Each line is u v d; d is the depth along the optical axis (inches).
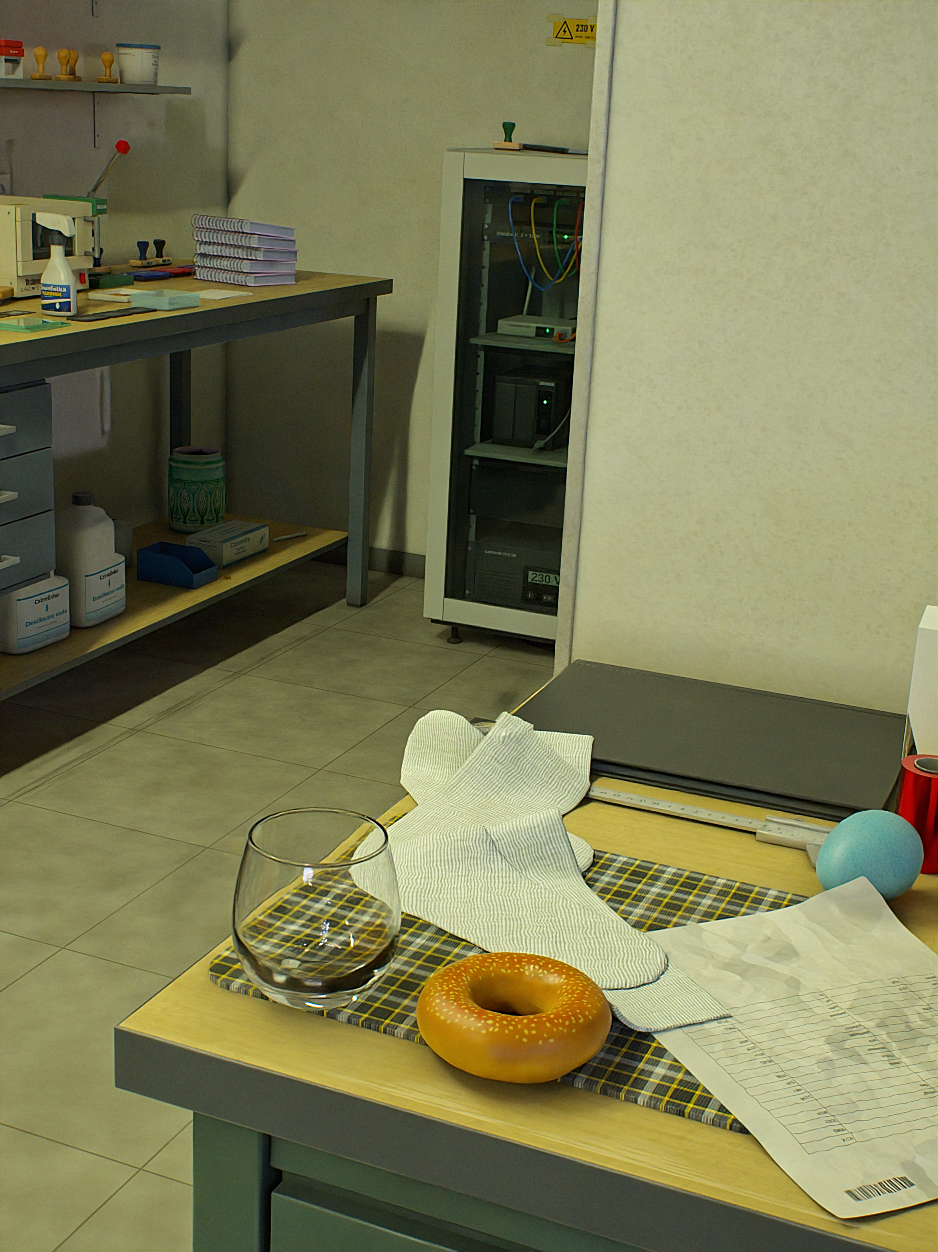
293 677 163.98
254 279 165.26
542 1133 33.26
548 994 36.25
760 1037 36.82
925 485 54.87
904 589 55.99
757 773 50.34
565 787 48.89
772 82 53.60
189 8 184.55
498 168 159.04
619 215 56.61
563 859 43.76
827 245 54.19
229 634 175.88
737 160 54.63
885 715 55.80
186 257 191.77
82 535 147.11
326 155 191.46
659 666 60.11
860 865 42.35
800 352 55.38
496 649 175.43
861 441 55.33
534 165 157.60
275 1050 35.66
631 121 55.66
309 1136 34.91
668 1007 37.67
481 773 48.72
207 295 155.67
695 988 38.54
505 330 169.84
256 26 190.87
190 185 190.20
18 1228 83.59
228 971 38.48
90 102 171.23
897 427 54.76
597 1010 35.15
